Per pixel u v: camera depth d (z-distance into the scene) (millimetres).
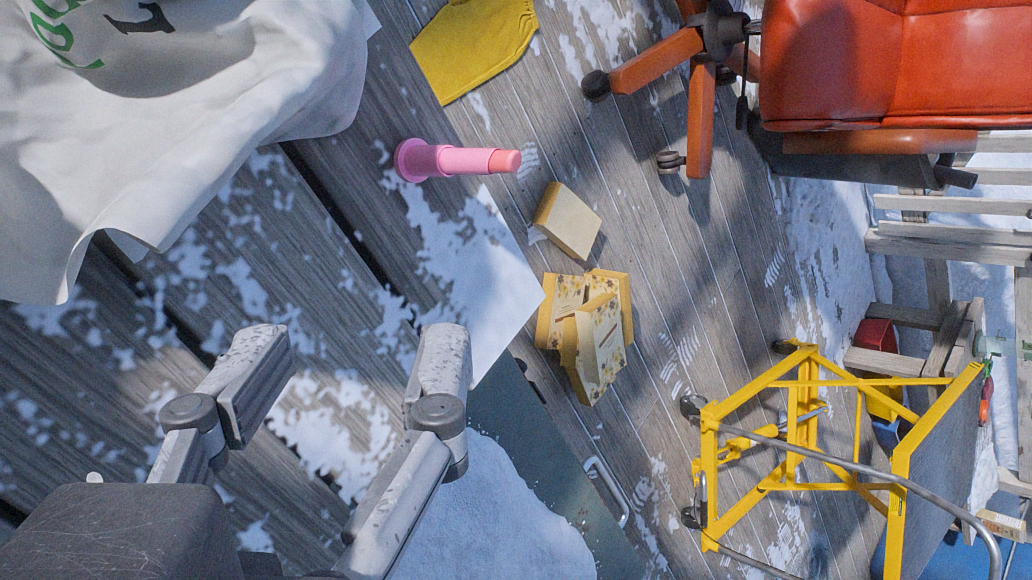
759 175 2332
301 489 363
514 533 732
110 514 86
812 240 2611
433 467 144
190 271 308
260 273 331
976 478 3271
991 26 1468
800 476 2956
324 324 359
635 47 1771
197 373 316
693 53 1707
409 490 136
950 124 1556
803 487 2338
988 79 1489
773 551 2857
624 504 990
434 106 389
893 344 3249
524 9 1479
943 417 1899
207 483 154
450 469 155
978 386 2163
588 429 1852
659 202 1942
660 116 1890
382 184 372
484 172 337
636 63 1573
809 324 2801
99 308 285
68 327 278
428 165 360
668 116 1916
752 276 2395
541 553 786
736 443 2238
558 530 823
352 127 355
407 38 1292
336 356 367
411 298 396
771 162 2325
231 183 316
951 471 2060
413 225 389
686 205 2042
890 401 2098
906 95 1585
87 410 287
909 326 3123
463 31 1375
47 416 277
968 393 2075
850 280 3052
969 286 3215
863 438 3475
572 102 1636
